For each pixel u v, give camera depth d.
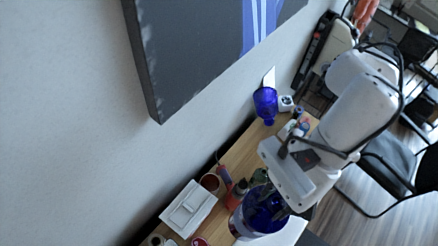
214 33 0.434
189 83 0.471
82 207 0.462
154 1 0.274
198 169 1.051
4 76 0.198
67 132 0.324
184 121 0.645
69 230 0.463
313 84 2.599
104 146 0.419
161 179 0.755
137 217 0.777
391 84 0.298
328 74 0.361
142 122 0.482
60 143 0.322
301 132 0.968
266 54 0.886
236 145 1.085
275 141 0.303
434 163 1.251
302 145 0.360
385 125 0.263
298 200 0.262
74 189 0.408
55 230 0.417
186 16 0.341
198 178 1.150
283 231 0.864
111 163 0.469
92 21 0.258
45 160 0.311
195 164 0.967
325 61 1.508
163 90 0.411
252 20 0.529
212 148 1.034
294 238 0.847
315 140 0.329
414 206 1.798
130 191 0.617
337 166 0.317
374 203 1.826
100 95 0.342
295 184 0.264
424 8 2.326
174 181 0.876
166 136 0.609
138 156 0.547
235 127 1.150
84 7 0.237
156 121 0.477
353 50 0.374
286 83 1.631
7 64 0.195
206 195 0.772
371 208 1.800
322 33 1.340
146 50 0.318
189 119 0.664
